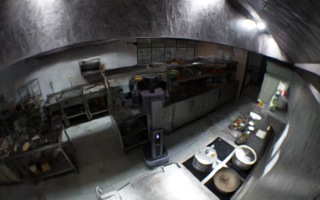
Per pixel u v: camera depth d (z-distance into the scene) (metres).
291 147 0.391
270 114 1.012
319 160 0.101
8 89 1.641
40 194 1.046
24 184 0.995
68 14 0.348
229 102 4.472
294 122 0.548
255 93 5.471
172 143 2.669
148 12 0.564
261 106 2.459
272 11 0.266
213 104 3.568
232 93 4.263
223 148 1.445
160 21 0.630
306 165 0.158
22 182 0.992
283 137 0.708
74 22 0.387
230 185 0.963
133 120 2.560
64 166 1.622
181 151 2.462
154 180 1.029
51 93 2.797
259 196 0.402
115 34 0.533
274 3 0.181
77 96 2.785
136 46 3.923
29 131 1.386
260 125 1.820
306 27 0.124
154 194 0.898
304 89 0.515
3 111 1.597
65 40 0.401
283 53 1.528
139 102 1.630
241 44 1.299
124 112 2.176
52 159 1.595
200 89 3.242
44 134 1.428
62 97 2.668
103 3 0.416
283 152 0.496
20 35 0.228
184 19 0.706
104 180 1.751
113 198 0.846
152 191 0.924
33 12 0.224
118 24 0.516
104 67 3.593
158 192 0.917
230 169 1.081
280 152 0.569
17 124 1.050
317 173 0.084
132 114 2.128
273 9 0.232
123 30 0.546
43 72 2.423
